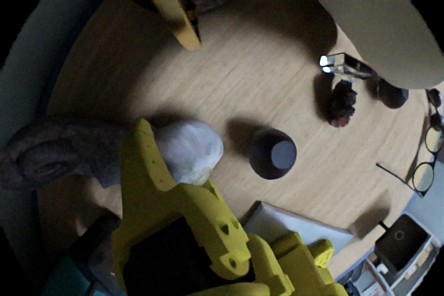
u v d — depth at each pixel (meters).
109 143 0.098
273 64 0.114
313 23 0.103
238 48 0.111
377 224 0.165
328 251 0.135
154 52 0.110
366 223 0.161
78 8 0.084
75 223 0.157
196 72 0.115
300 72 0.115
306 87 0.118
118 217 0.150
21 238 0.107
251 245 0.058
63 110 0.118
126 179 0.055
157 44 0.108
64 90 0.112
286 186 0.140
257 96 0.121
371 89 0.117
